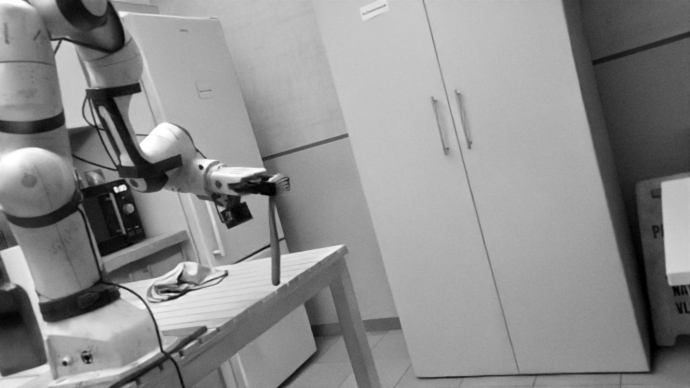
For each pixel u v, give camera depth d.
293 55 3.215
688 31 2.385
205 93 2.809
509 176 2.225
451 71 2.236
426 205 2.406
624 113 2.546
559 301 2.248
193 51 2.799
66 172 0.973
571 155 2.110
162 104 2.562
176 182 1.416
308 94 3.227
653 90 2.480
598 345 2.220
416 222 2.444
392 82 2.354
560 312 2.256
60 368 1.013
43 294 1.011
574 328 2.246
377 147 2.448
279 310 1.309
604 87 2.558
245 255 2.840
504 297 2.343
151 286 1.556
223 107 2.907
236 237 2.808
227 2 3.332
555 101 2.094
